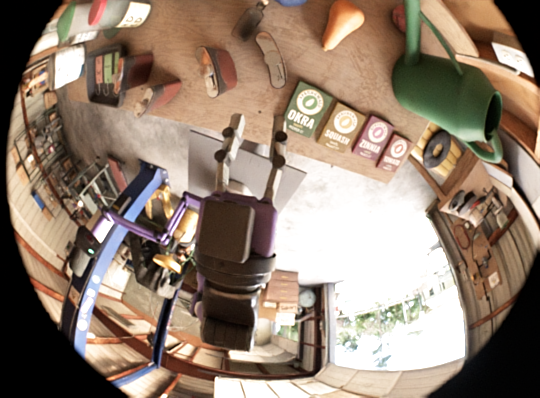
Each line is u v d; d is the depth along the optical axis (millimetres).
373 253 2679
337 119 343
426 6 103
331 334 2580
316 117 345
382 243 2409
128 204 1158
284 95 332
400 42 213
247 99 342
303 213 1898
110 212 289
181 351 2562
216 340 69
